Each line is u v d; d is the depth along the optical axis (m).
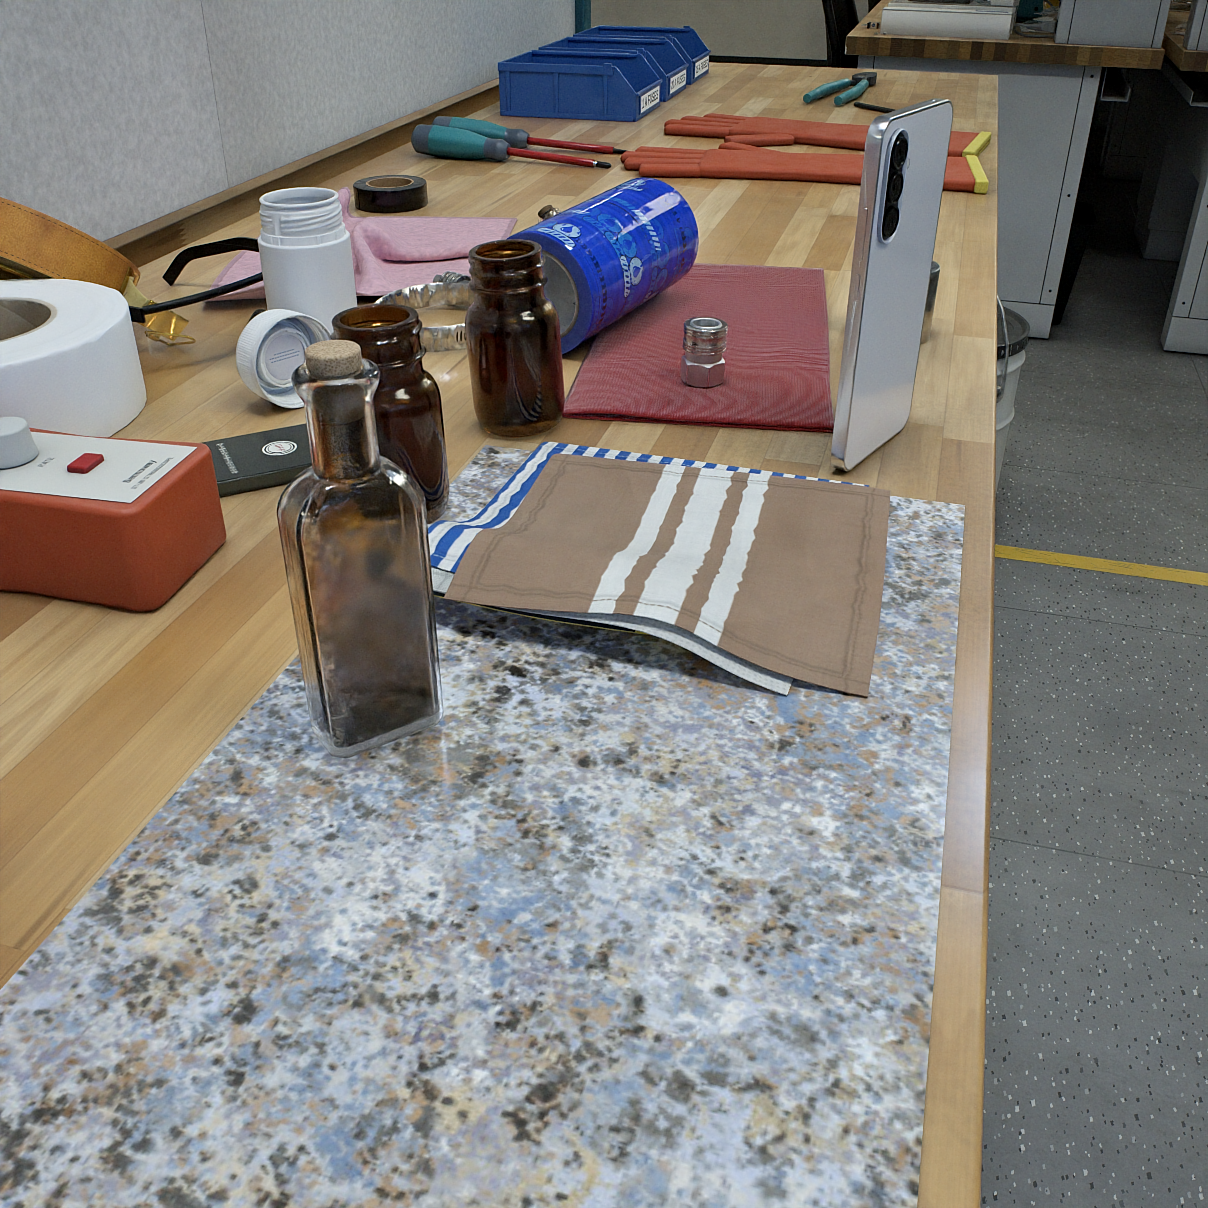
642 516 0.525
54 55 0.790
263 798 0.373
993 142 1.278
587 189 1.084
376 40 1.217
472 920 0.329
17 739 0.399
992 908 1.479
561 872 0.345
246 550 0.510
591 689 0.422
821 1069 0.287
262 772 0.384
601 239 0.689
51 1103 0.279
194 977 0.312
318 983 0.311
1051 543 2.279
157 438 0.612
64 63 0.800
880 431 0.590
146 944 0.322
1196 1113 1.228
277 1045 0.294
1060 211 3.081
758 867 0.346
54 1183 0.262
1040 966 1.399
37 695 0.421
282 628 0.458
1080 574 2.178
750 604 0.450
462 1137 0.272
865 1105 0.279
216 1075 0.286
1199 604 2.088
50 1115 0.277
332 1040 0.295
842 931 0.325
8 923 0.329
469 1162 0.267
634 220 0.718
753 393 0.651
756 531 0.512
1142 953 1.414
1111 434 2.719
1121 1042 1.305
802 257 0.892
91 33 0.820
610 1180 0.263
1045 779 1.688
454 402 0.650
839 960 0.316
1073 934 1.441
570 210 0.710
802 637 0.441
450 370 0.692
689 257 0.769
